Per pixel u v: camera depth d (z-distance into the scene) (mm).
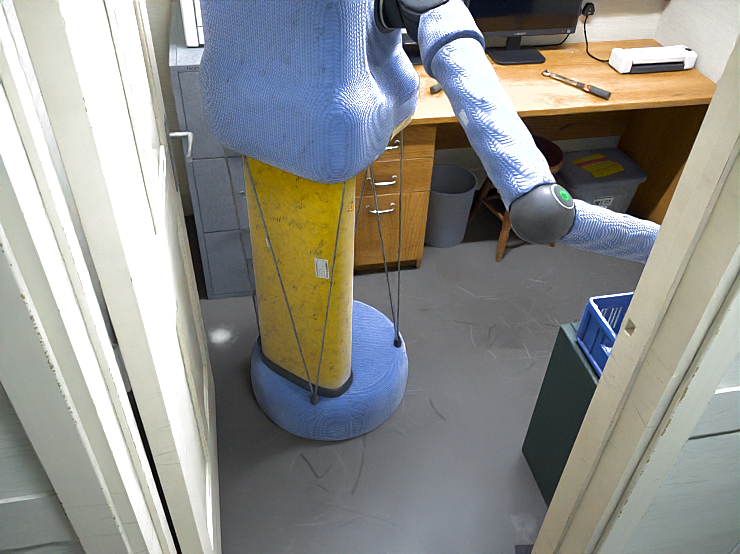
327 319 1886
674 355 1054
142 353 1016
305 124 1421
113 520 991
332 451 2162
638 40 2988
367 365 2207
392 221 2670
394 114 1598
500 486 2082
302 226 1705
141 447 1063
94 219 848
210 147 2259
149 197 1263
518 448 2192
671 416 1119
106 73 950
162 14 2539
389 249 2763
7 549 998
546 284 2830
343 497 2037
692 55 2699
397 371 2218
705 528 1491
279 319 1999
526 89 2564
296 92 1396
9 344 735
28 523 967
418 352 2507
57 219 737
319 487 2060
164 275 1285
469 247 3011
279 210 1720
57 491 920
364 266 2854
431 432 2230
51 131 1763
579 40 2959
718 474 1328
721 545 1575
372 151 1519
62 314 746
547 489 2012
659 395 1106
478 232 3100
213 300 2693
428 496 2048
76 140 776
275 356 2131
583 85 2556
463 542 1938
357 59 1371
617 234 1329
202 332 2065
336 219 1660
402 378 2253
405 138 2432
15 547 999
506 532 1966
